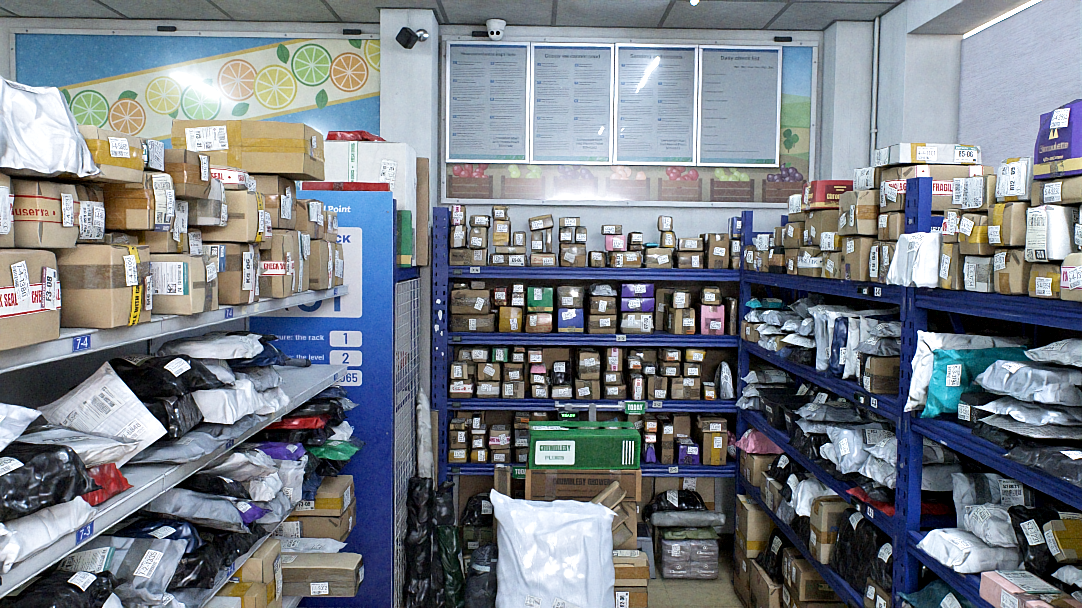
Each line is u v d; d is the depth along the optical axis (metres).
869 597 2.686
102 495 1.650
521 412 4.672
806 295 4.527
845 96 4.724
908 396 2.372
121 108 4.871
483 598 3.352
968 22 4.067
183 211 2.028
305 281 3.012
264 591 2.474
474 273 4.497
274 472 2.583
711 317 4.555
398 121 4.604
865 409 3.412
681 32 4.909
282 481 2.753
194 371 2.084
